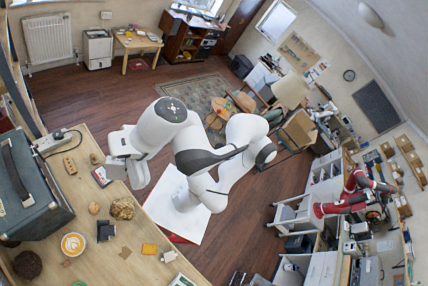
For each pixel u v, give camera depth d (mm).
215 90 3167
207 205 701
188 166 352
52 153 609
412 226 1201
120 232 618
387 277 1039
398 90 2031
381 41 1339
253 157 691
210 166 381
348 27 2101
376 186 1198
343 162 2641
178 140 371
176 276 627
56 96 1506
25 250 383
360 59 2690
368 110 2972
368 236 1429
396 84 1930
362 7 1031
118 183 716
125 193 711
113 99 1901
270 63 3668
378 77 2600
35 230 338
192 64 3258
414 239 1076
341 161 2763
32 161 350
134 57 2482
